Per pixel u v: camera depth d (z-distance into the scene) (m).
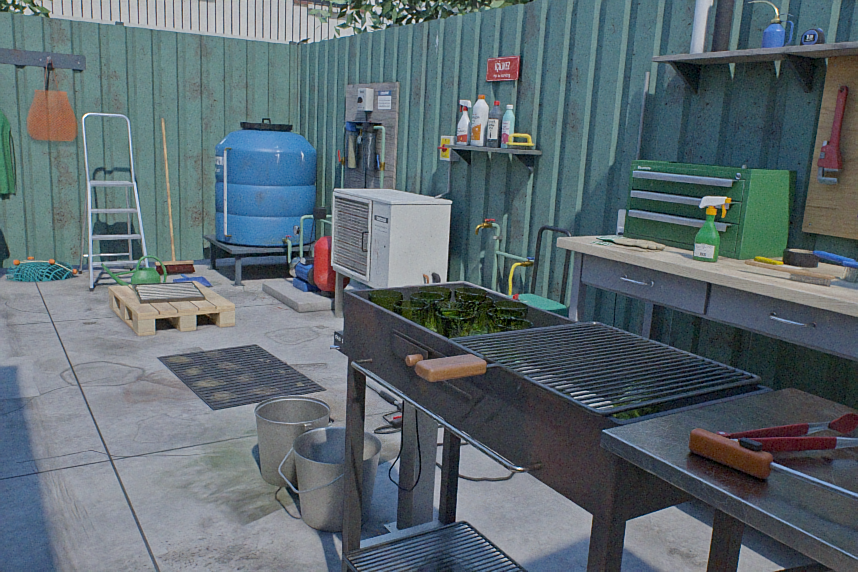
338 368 4.048
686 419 1.077
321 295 5.458
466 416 1.379
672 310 3.322
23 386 3.540
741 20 2.940
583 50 3.665
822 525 0.792
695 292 2.495
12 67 5.624
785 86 2.801
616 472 1.063
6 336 4.310
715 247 2.530
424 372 1.127
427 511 2.377
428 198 4.653
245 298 5.544
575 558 2.332
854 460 0.964
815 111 2.689
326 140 6.381
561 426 1.153
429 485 2.359
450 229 4.823
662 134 3.285
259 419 2.654
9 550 2.218
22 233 5.887
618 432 1.016
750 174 2.572
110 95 6.018
